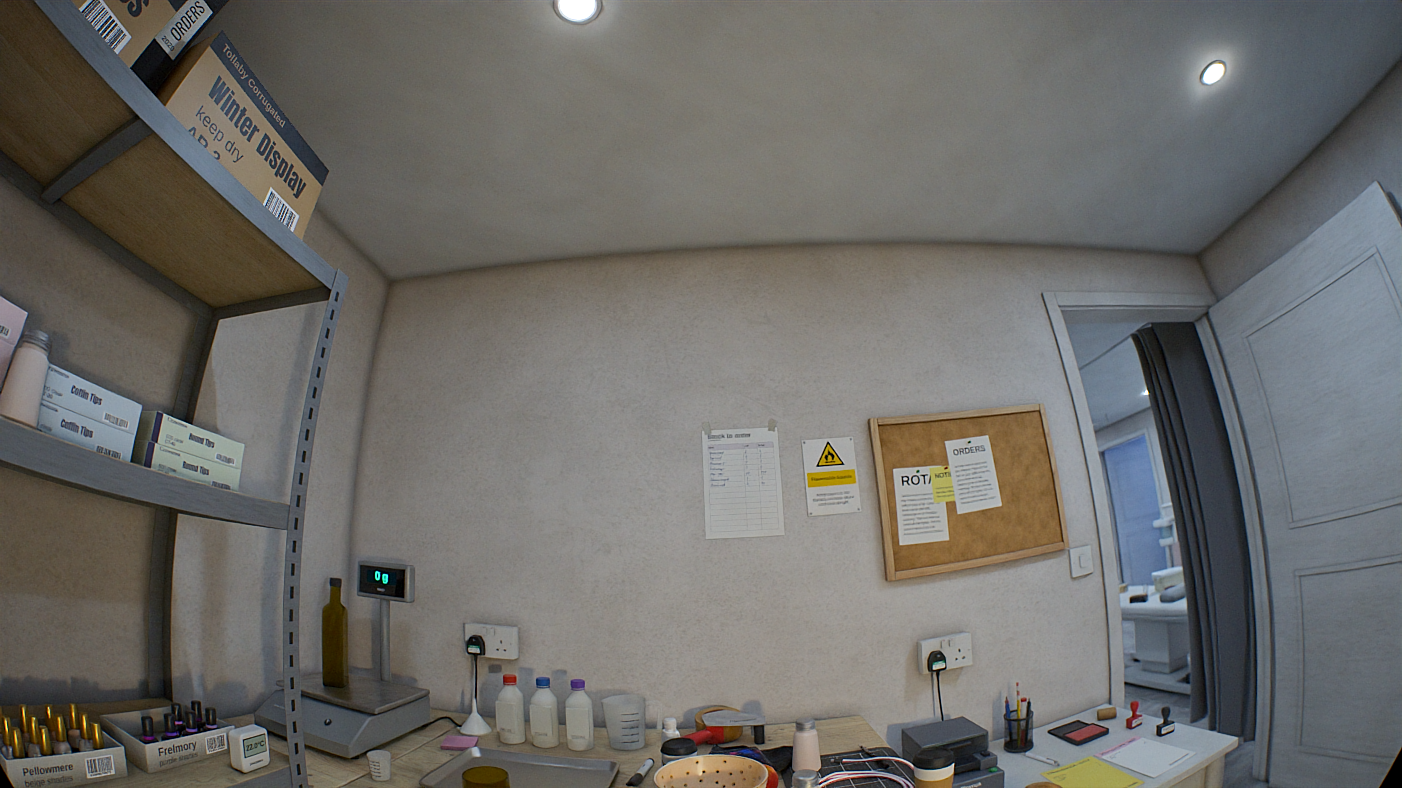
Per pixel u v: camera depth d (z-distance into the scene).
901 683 1.122
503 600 1.250
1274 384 1.115
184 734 0.398
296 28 0.695
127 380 0.611
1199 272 1.515
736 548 1.280
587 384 1.463
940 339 1.461
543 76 0.950
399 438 1.429
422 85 0.916
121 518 0.562
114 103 0.329
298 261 0.692
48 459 0.247
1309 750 0.621
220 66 0.490
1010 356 1.429
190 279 0.723
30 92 0.234
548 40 0.865
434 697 1.148
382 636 1.058
